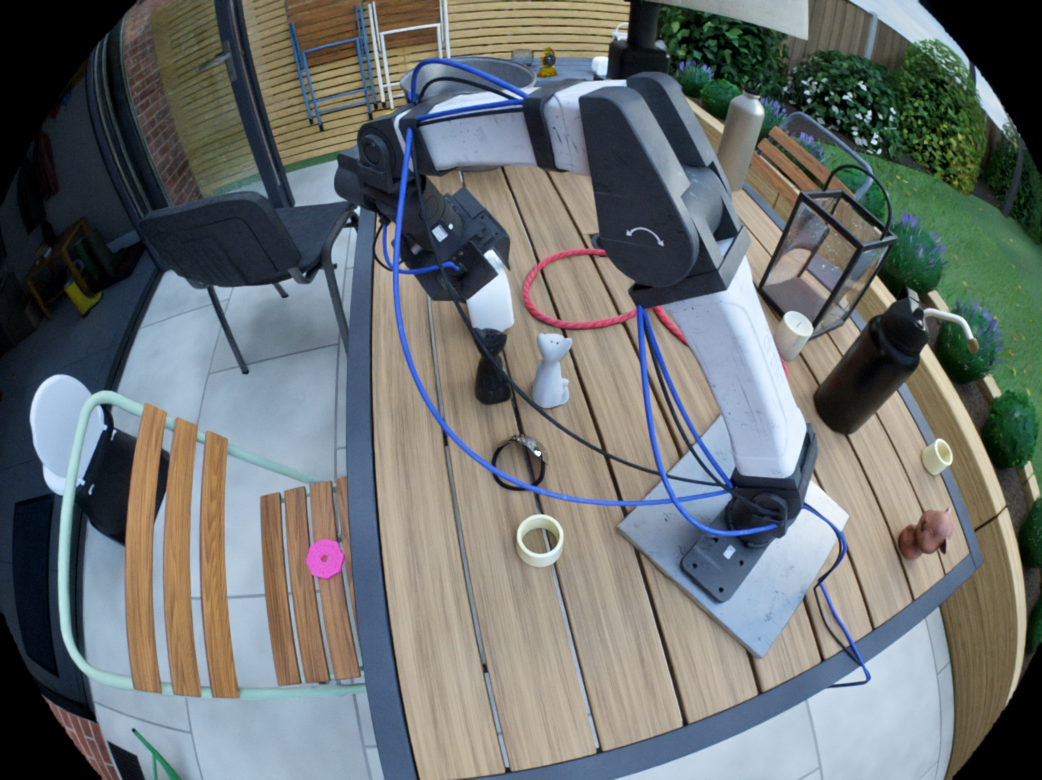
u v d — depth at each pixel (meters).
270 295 1.757
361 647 0.408
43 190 1.206
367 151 0.337
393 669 0.398
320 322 1.657
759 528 0.360
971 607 0.841
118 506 1.033
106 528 1.035
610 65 0.486
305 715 0.916
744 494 0.378
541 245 0.749
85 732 0.544
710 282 0.256
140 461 0.476
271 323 1.662
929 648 0.932
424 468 0.524
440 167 0.327
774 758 0.840
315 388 1.485
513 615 0.434
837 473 0.517
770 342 0.304
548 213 0.805
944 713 0.761
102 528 1.035
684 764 0.865
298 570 0.715
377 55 1.913
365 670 0.395
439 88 0.976
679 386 0.591
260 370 1.530
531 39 2.069
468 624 0.428
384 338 0.632
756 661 0.397
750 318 0.283
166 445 1.343
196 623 1.016
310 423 1.408
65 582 0.288
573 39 2.101
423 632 0.421
